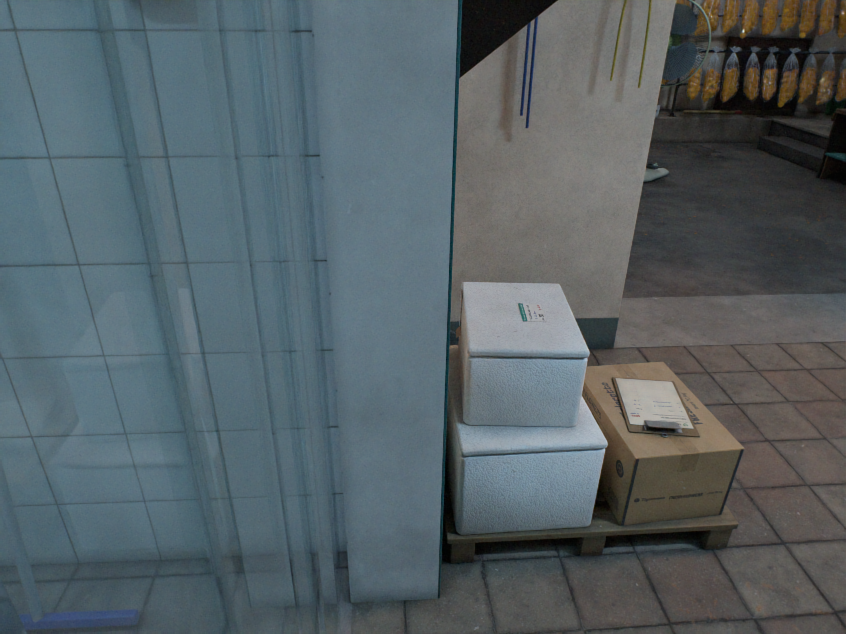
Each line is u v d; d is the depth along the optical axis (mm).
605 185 2101
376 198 939
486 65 1889
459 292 2256
